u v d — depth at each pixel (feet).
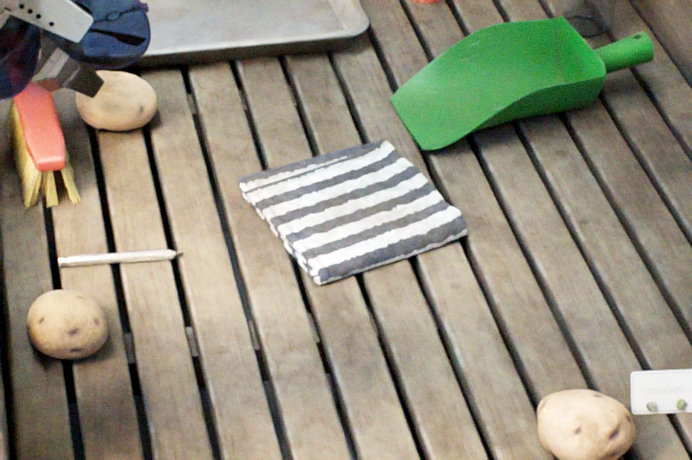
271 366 4.499
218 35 5.871
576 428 4.137
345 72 5.727
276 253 4.896
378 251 4.848
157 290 4.732
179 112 5.475
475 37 5.601
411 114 5.510
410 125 5.459
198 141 5.350
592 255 4.967
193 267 4.824
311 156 5.310
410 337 4.621
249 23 5.949
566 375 4.525
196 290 4.740
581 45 5.497
